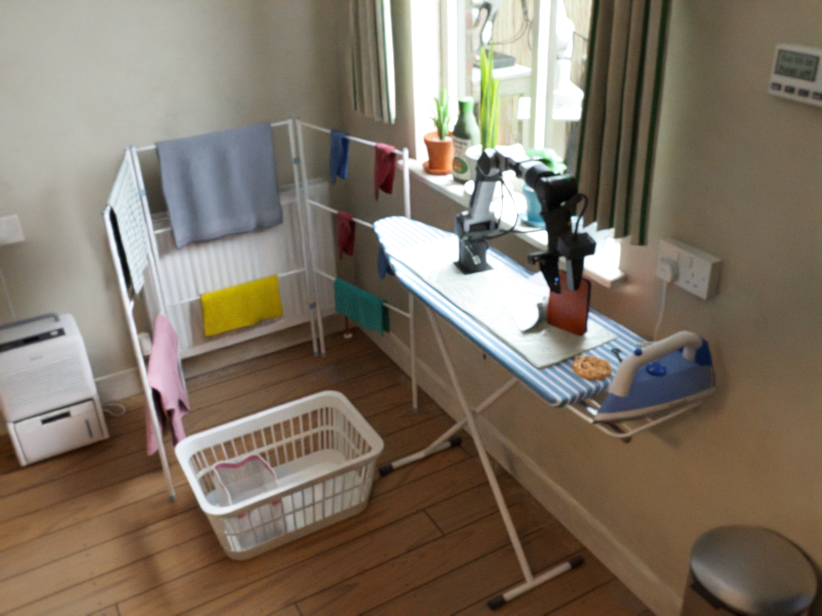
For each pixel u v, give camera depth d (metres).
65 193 2.800
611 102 1.655
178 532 2.558
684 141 1.681
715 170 1.630
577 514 2.429
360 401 3.144
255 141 2.891
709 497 1.912
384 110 2.598
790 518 1.707
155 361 2.654
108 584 2.381
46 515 2.650
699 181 1.675
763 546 1.630
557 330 1.898
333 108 3.168
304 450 2.893
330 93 3.135
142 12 2.681
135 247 2.452
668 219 1.783
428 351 3.091
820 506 1.627
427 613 2.244
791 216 1.502
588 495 2.374
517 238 2.335
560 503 2.500
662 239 1.774
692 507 1.976
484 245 2.152
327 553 2.455
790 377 1.606
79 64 2.652
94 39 2.643
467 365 2.834
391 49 2.560
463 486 2.694
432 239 2.390
